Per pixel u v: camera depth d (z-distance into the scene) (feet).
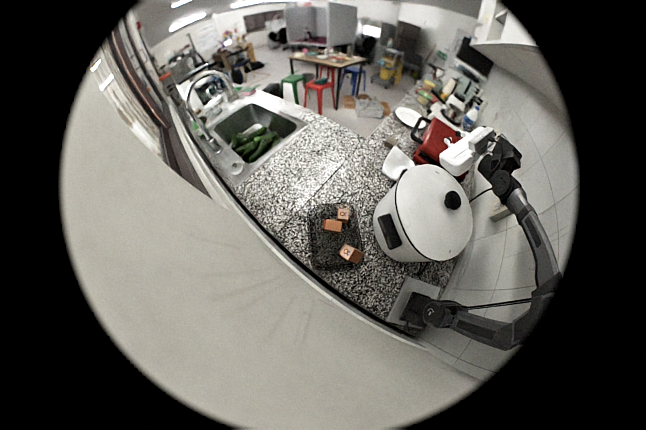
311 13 7.470
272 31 12.806
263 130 2.855
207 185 1.183
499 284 0.454
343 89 8.188
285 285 0.633
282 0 10.493
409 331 0.901
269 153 1.950
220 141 2.123
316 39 8.842
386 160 1.819
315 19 8.195
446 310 0.561
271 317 0.299
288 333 0.270
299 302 0.543
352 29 7.363
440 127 1.710
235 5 6.647
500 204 0.855
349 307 0.985
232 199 1.484
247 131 3.008
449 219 0.784
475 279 0.780
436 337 0.648
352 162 1.868
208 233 0.448
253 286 0.397
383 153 1.940
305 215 1.558
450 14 3.195
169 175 0.449
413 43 8.117
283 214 1.564
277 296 0.456
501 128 1.230
